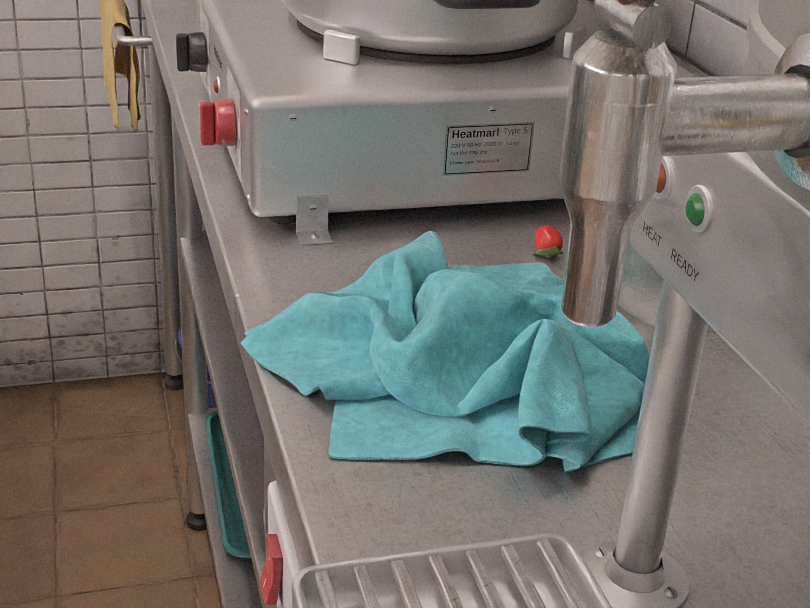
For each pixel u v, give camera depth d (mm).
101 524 1882
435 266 763
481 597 530
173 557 1822
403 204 884
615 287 328
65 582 1761
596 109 298
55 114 1997
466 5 835
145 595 1745
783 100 312
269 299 778
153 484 1980
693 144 310
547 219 918
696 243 419
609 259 322
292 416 658
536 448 616
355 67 893
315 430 647
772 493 618
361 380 666
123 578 1775
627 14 289
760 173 377
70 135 2021
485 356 687
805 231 355
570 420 617
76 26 1937
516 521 586
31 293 2141
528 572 544
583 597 522
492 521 585
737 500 611
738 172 388
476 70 902
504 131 876
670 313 475
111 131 2036
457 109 858
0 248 2085
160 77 1951
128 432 2109
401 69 894
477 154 880
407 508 591
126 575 1781
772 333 376
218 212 897
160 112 1980
